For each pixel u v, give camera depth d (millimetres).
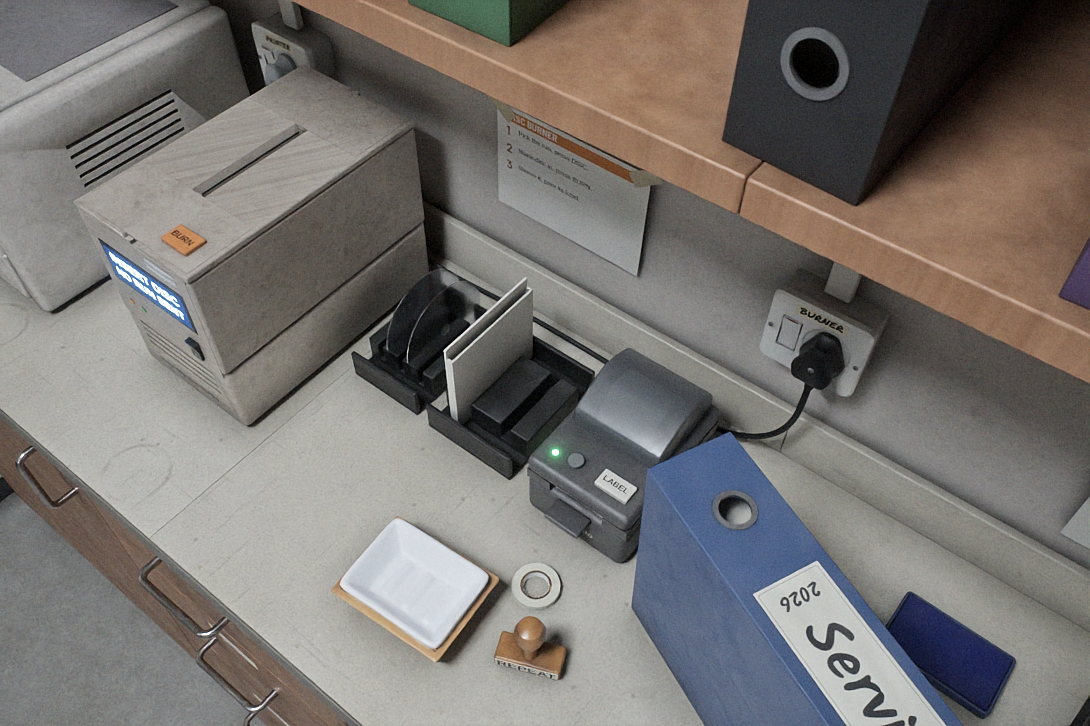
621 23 535
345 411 1038
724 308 947
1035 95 495
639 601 858
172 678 1753
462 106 1009
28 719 1702
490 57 512
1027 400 783
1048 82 503
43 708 1715
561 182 970
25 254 1047
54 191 1037
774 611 626
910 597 890
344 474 986
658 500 702
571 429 914
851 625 620
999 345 766
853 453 935
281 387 1024
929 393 846
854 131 412
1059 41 529
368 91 1101
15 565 1896
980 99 492
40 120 983
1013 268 412
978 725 827
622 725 824
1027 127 477
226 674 1482
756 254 873
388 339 1001
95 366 1075
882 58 383
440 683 846
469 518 954
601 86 496
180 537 936
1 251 1059
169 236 860
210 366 949
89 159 1057
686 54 516
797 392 957
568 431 912
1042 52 521
